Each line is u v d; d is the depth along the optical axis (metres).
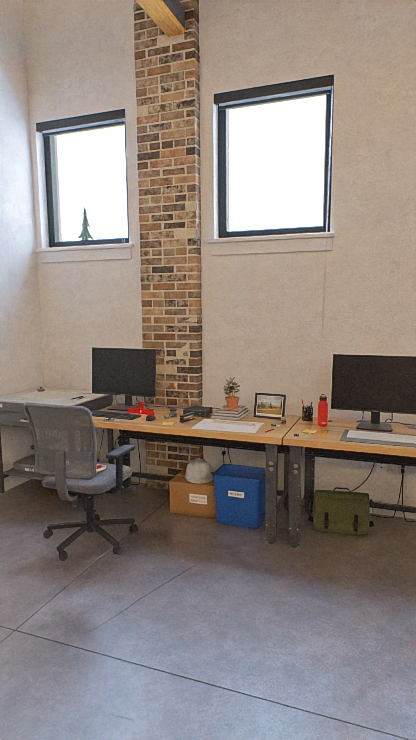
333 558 3.216
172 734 1.914
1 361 4.318
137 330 4.413
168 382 4.270
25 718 1.993
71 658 2.328
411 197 3.503
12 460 4.497
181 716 1.997
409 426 3.506
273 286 3.933
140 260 4.307
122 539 3.498
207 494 3.808
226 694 2.107
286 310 3.924
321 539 3.475
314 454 3.815
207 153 3.970
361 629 2.518
